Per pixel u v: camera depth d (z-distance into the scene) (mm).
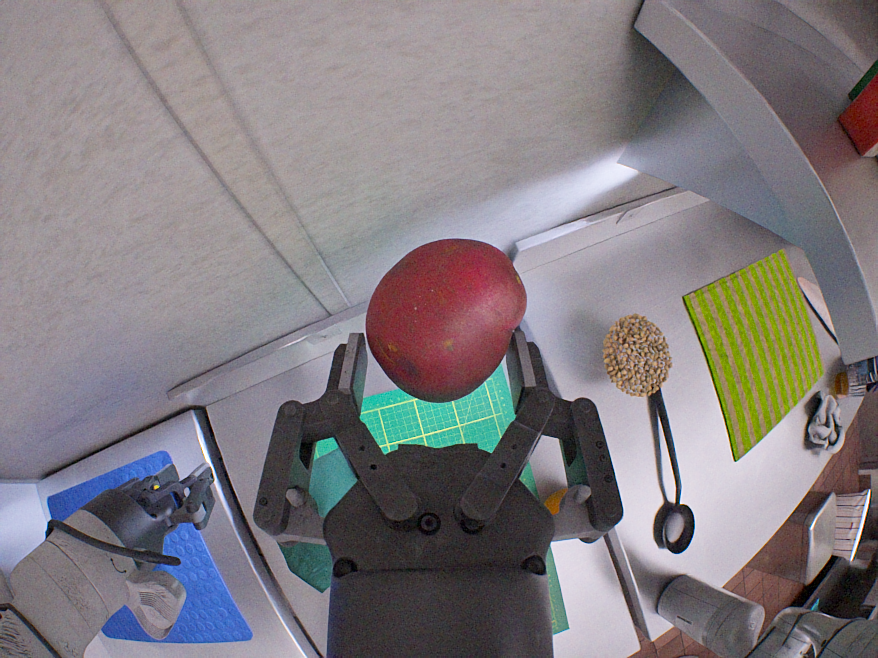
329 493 474
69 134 90
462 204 335
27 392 221
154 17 73
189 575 445
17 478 392
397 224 323
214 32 97
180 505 270
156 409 473
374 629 78
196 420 518
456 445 146
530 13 147
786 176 118
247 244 250
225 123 147
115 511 184
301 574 448
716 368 539
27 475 413
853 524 911
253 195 208
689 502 490
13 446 281
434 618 78
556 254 556
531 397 160
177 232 198
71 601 94
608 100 246
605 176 389
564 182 368
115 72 83
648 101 259
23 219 101
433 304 162
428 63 167
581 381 536
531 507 125
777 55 131
